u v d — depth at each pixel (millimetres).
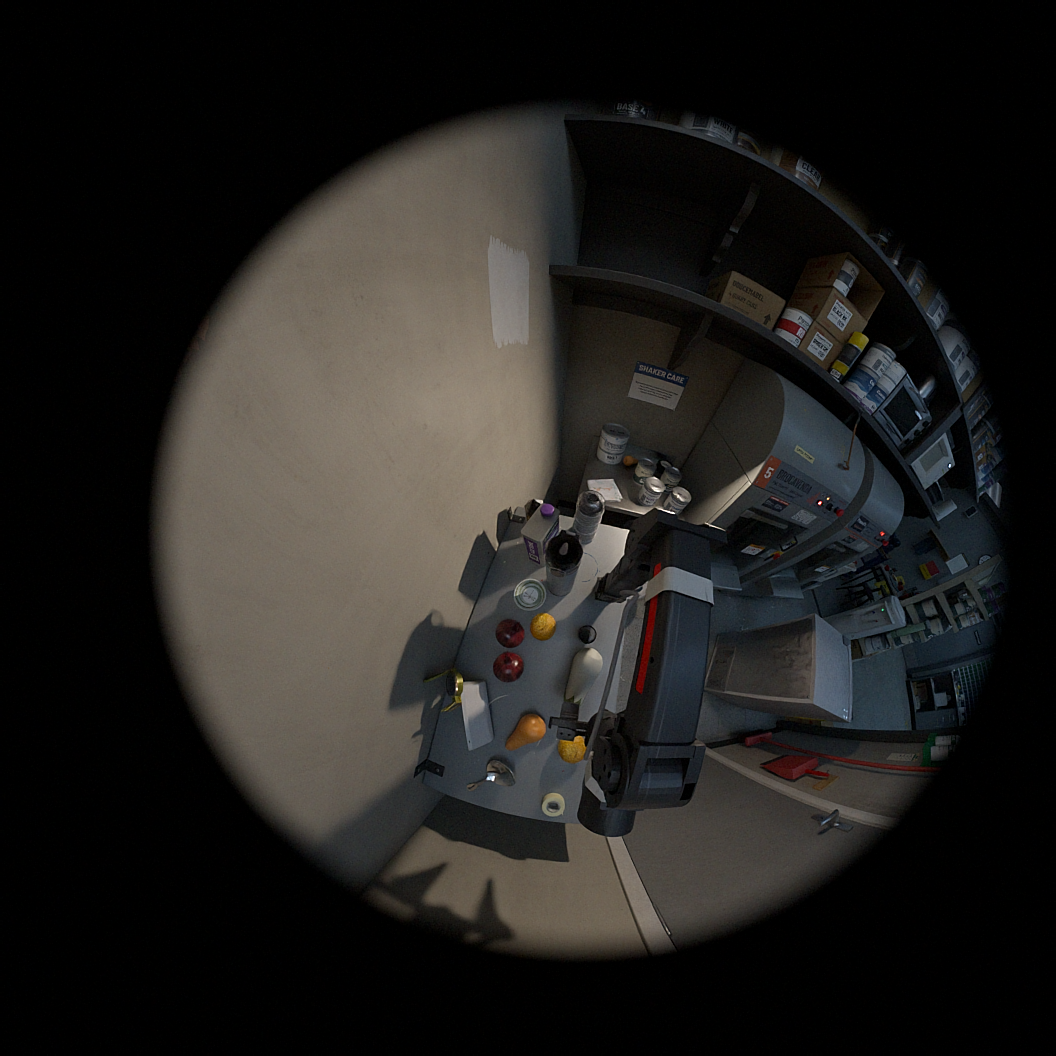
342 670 128
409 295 110
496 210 107
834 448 444
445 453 288
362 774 100
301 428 76
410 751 214
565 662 460
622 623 184
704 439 970
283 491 73
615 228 334
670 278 463
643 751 89
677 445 1156
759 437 560
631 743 107
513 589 552
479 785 248
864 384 287
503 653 419
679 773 82
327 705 96
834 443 439
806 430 444
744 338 519
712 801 352
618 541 698
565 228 276
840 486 495
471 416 326
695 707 108
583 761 319
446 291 147
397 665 225
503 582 559
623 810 89
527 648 467
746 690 773
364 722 139
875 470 439
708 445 923
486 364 307
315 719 76
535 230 200
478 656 433
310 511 101
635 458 1159
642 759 86
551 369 677
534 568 599
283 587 77
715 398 852
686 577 156
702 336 480
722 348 641
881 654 1145
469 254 135
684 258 382
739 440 676
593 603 562
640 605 1455
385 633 206
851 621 1010
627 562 310
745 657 944
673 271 437
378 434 158
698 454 1024
